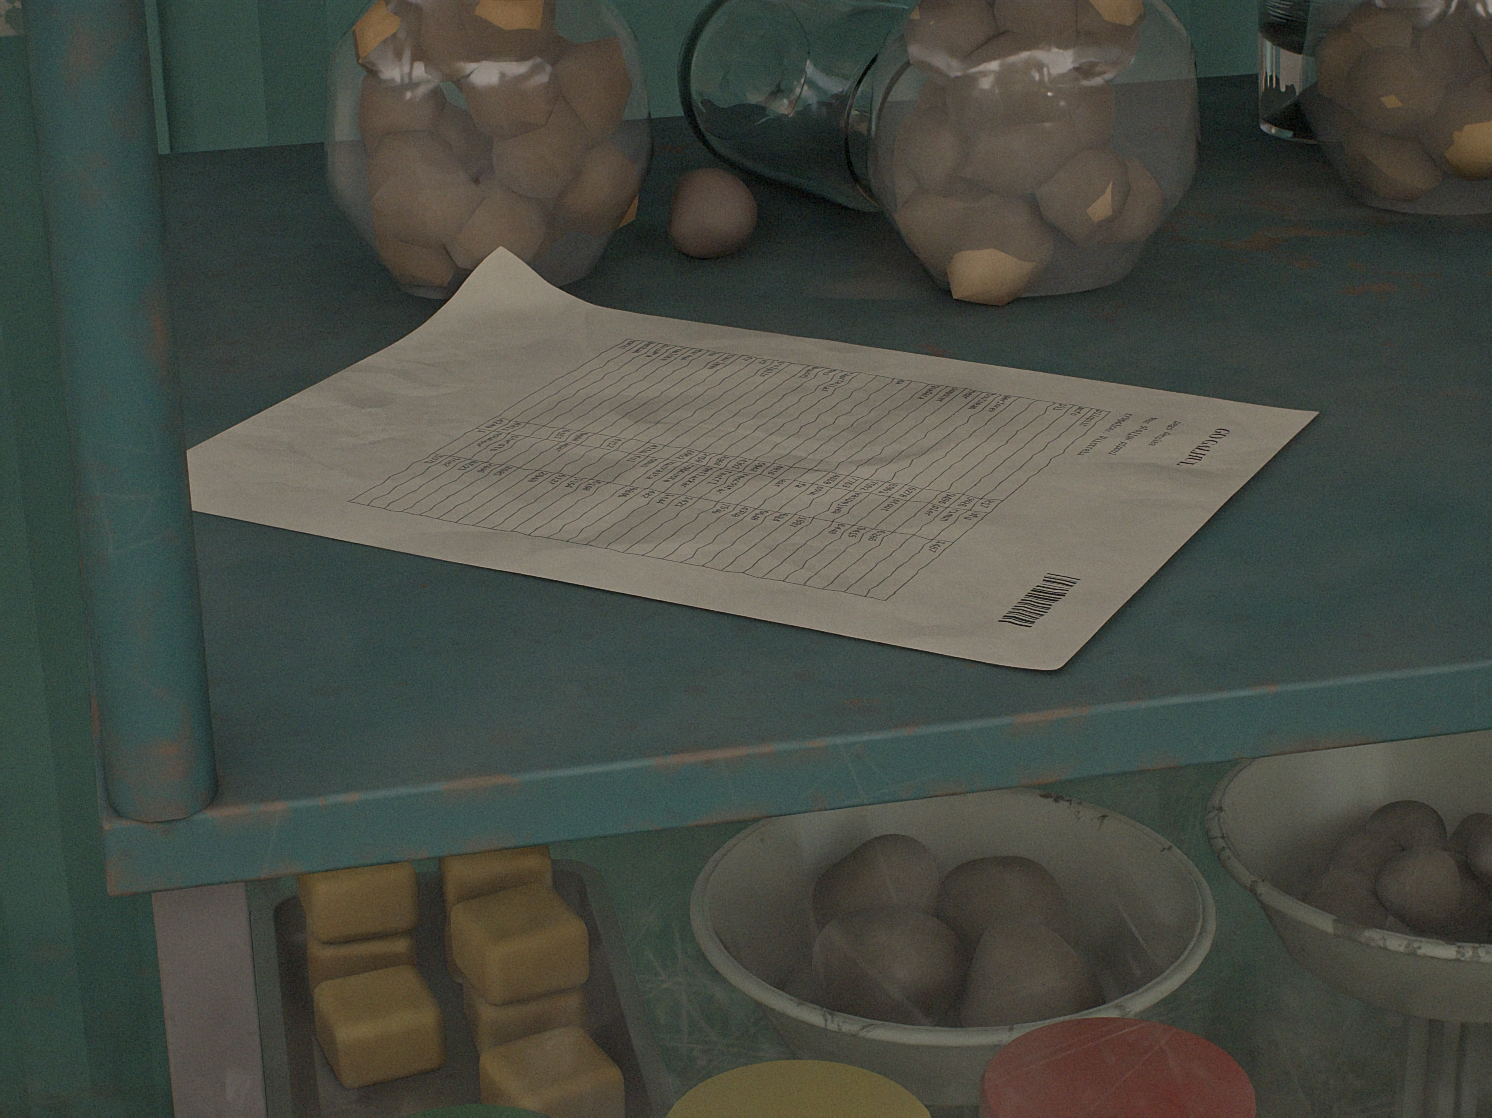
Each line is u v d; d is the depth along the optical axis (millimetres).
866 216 1134
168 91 2413
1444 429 914
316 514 864
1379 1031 3026
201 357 995
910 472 885
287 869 706
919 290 1049
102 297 644
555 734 730
